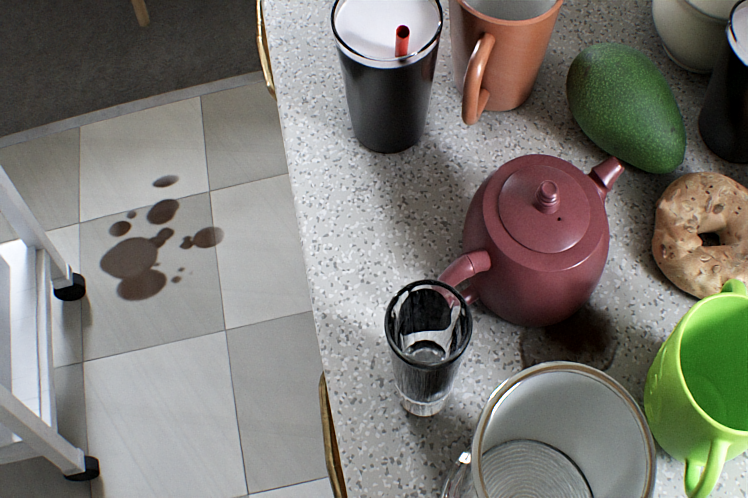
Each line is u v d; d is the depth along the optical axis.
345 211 0.524
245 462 1.362
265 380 1.433
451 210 0.523
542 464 0.438
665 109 0.490
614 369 0.469
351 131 0.554
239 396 1.419
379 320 0.487
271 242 1.566
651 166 0.506
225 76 1.770
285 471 1.354
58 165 1.668
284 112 0.564
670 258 0.481
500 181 0.458
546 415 0.399
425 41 0.468
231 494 1.336
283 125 0.559
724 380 0.451
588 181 0.458
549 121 0.556
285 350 1.460
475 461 0.322
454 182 0.533
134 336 1.477
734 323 0.418
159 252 1.561
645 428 0.326
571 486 0.431
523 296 0.445
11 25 1.887
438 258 0.507
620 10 0.609
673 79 0.575
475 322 0.486
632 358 0.472
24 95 1.769
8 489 1.332
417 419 0.458
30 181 1.651
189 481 1.346
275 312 1.496
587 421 0.381
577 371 0.339
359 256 0.508
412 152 0.545
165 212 1.602
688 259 0.474
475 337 0.481
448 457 0.447
